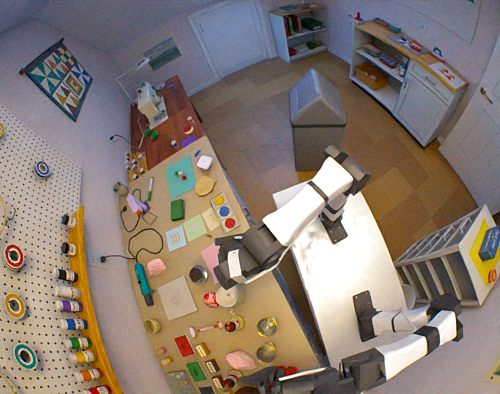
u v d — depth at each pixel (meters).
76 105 0.849
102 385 0.267
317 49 2.449
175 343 0.623
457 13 0.401
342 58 2.338
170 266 0.767
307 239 0.745
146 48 1.841
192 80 2.535
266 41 2.407
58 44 0.673
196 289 0.703
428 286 0.801
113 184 1.032
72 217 0.527
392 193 1.476
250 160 1.971
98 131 1.057
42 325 0.250
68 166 0.655
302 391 0.222
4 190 0.287
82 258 0.465
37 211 0.418
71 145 0.752
